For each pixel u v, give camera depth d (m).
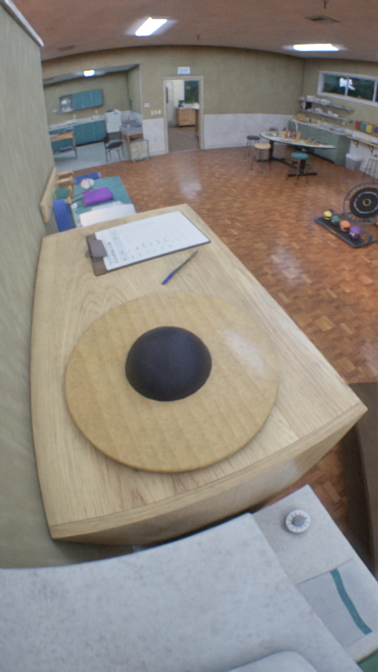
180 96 10.654
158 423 0.368
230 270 0.680
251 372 0.441
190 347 0.425
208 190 4.985
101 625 0.069
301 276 3.070
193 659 0.057
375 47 3.476
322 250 3.502
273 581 0.105
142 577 0.104
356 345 2.315
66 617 0.067
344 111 6.483
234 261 0.709
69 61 4.637
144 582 0.101
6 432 0.268
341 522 1.205
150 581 0.102
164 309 0.548
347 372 2.100
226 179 5.486
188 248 0.748
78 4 1.760
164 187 5.115
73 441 0.345
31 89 0.779
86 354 0.454
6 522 0.165
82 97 8.173
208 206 4.430
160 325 0.516
